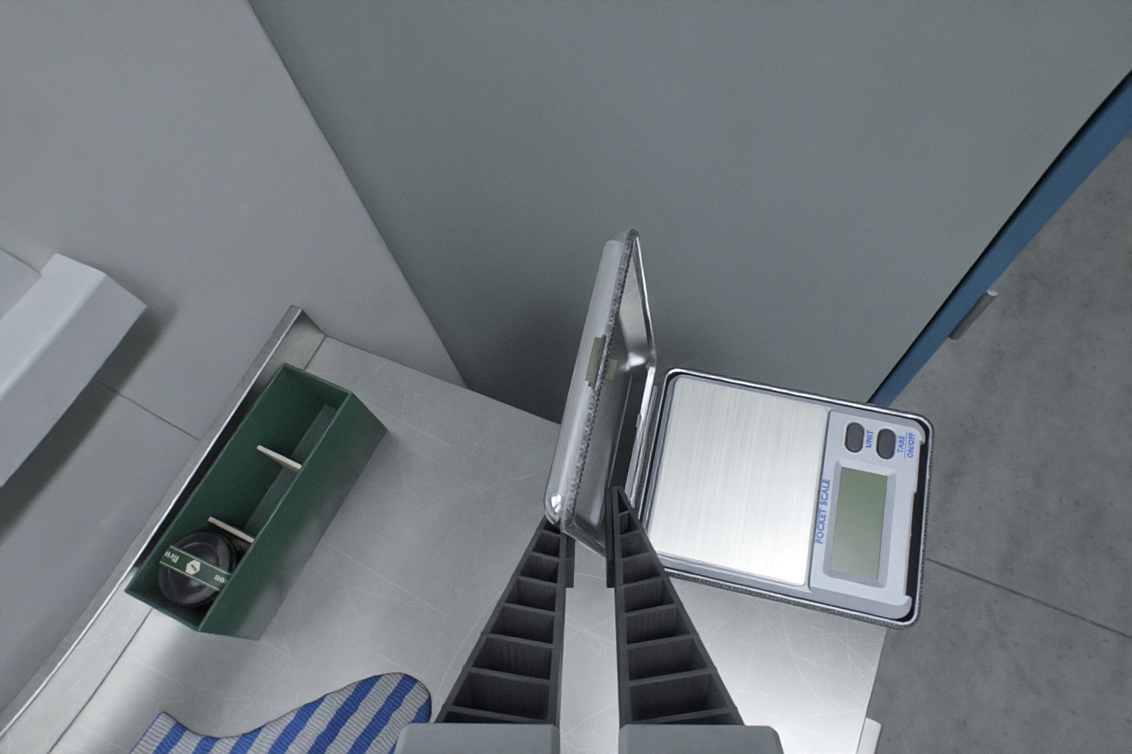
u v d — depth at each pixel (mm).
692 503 247
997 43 300
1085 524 1372
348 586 559
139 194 453
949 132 346
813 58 340
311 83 528
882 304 483
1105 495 1391
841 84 346
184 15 442
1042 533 1369
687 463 252
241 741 516
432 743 125
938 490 1415
